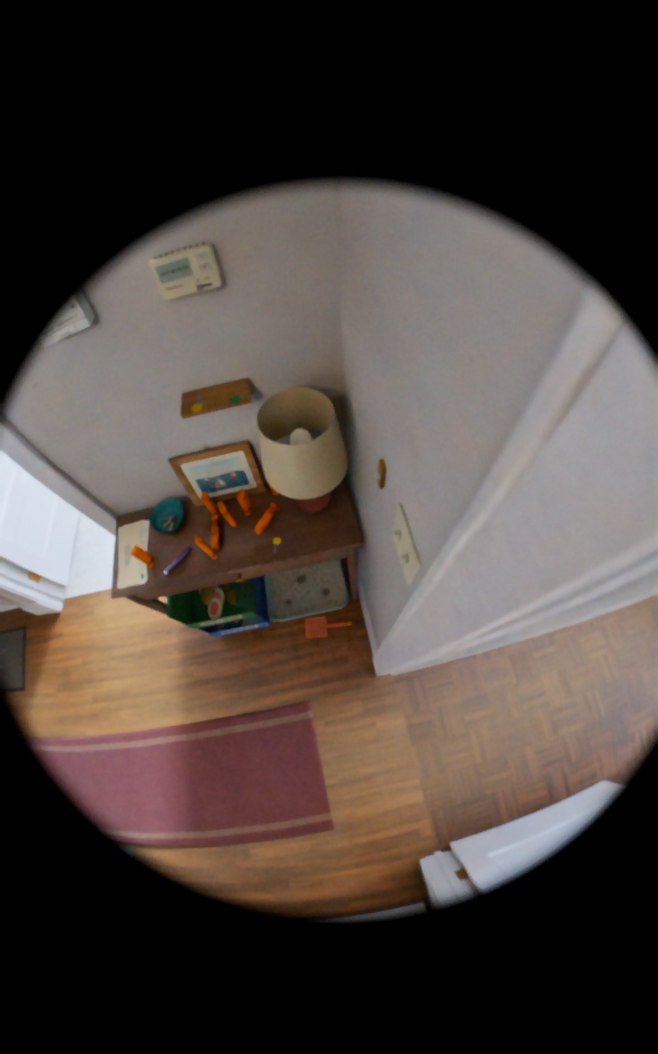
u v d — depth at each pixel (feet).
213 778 4.763
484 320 0.681
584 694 4.998
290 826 4.458
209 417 2.890
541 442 0.531
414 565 1.719
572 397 0.437
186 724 5.090
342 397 3.025
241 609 4.987
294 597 5.741
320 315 2.264
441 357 0.940
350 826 4.453
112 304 1.800
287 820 4.495
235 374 2.559
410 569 1.823
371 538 3.204
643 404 0.329
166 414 2.738
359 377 2.167
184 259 1.642
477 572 0.913
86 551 6.474
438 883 3.410
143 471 3.294
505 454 0.617
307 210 1.606
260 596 5.417
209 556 3.492
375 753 4.858
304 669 5.406
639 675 5.025
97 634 5.758
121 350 2.114
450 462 1.058
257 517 3.657
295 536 3.543
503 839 3.867
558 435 0.495
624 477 0.388
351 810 4.545
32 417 2.320
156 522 3.612
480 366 0.752
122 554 3.541
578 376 0.402
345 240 1.635
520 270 0.517
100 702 5.263
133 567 3.469
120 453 2.990
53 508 6.051
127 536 3.629
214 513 3.619
